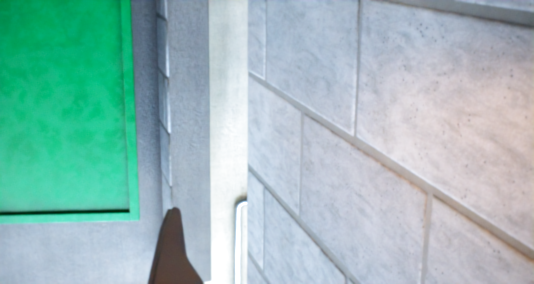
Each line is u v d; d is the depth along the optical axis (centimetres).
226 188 280.9
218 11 260.7
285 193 125.6
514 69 61.2
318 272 112.0
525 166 60.7
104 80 233.0
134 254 277.5
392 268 86.8
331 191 104.3
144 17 253.7
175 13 236.4
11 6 224.3
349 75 94.8
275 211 131.8
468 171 69.1
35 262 267.1
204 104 247.9
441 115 73.2
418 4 76.5
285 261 128.2
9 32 226.5
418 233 79.8
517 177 61.8
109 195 244.3
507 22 61.9
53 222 243.8
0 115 233.8
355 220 96.6
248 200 150.2
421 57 76.3
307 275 117.1
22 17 225.5
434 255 76.7
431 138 75.5
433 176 75.6
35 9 225.1
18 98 232.7
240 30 265.0
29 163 239.1
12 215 242.0
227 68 267.6
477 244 68.6
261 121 136.8
